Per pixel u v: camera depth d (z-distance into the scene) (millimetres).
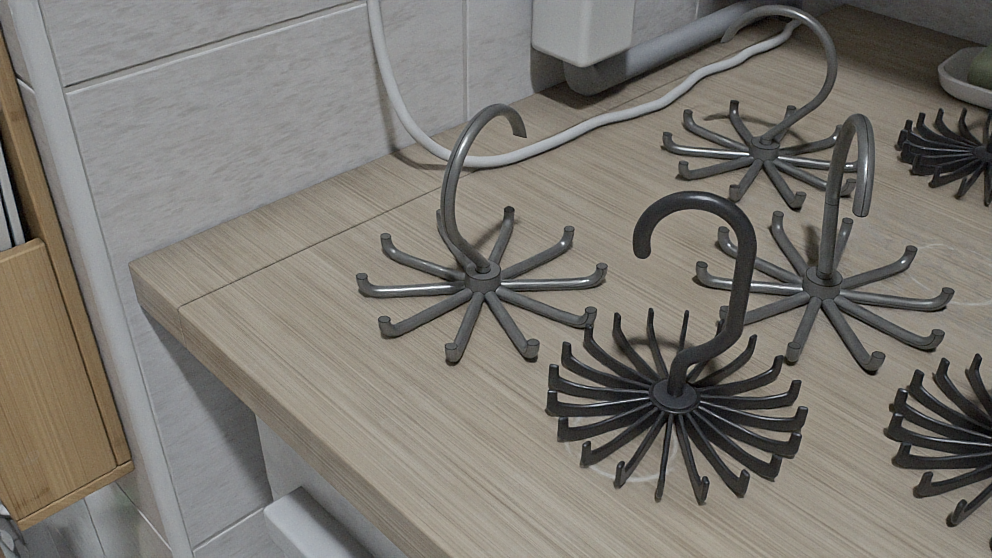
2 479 540
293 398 417
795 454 393
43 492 564
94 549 906
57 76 434
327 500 528
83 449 571
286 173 553
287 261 502
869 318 459
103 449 582
